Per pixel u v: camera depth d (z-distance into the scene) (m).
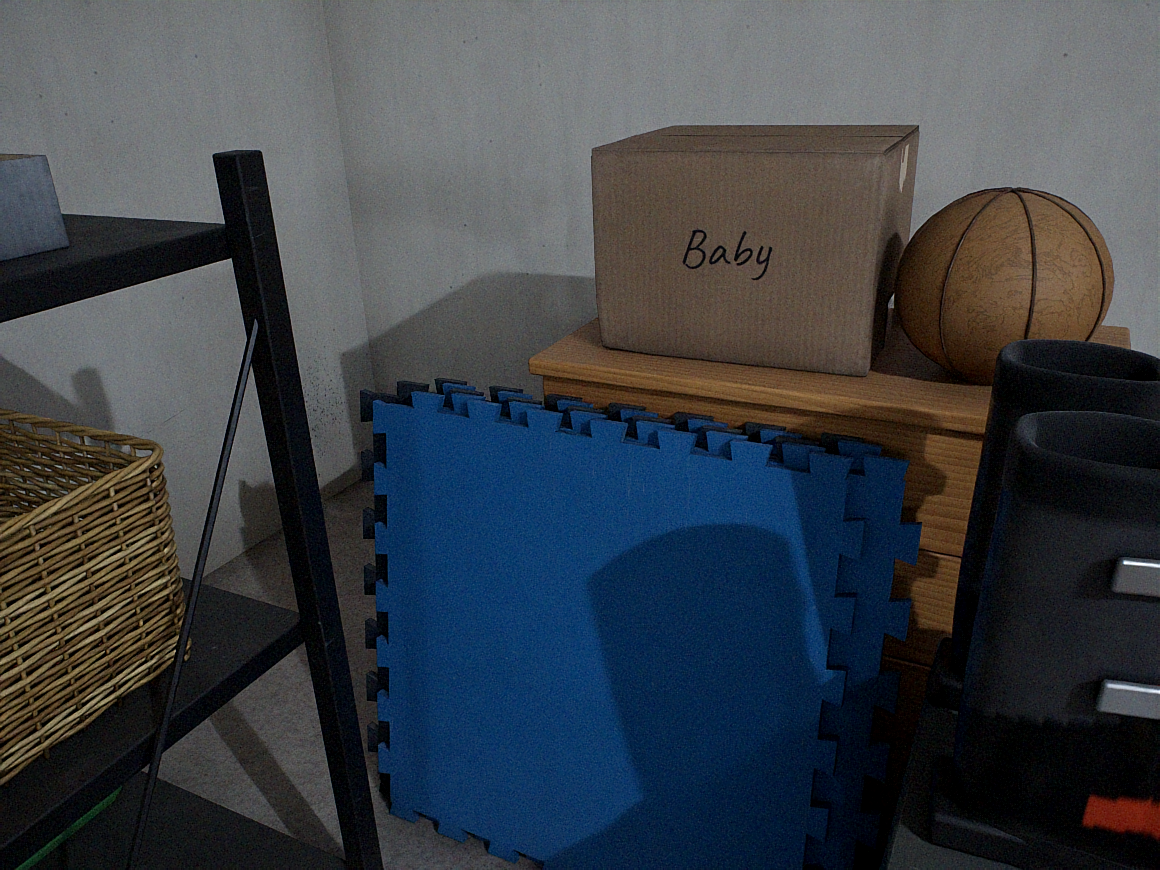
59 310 1.536
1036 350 0.717
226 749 1.422
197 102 1.715
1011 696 0.596
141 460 0.797
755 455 0.936
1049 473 0.532
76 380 1.581
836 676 0.945
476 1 1.792
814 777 0.987
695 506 0.978
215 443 1.871
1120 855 0.609
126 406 1.676
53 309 1.526
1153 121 1.373
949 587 0.960
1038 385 0.659
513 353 2.062
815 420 0.960
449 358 2.150
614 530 1.029
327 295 2.096
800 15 1.539
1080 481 0.522
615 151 0.999
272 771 1.374
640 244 1.027
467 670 1.169
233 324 1.867
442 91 1.899
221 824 1.166
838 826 0.992
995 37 1.425
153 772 0.787
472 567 1.131
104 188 1.575
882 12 1.482
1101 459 0.588
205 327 1.806
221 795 1.334
